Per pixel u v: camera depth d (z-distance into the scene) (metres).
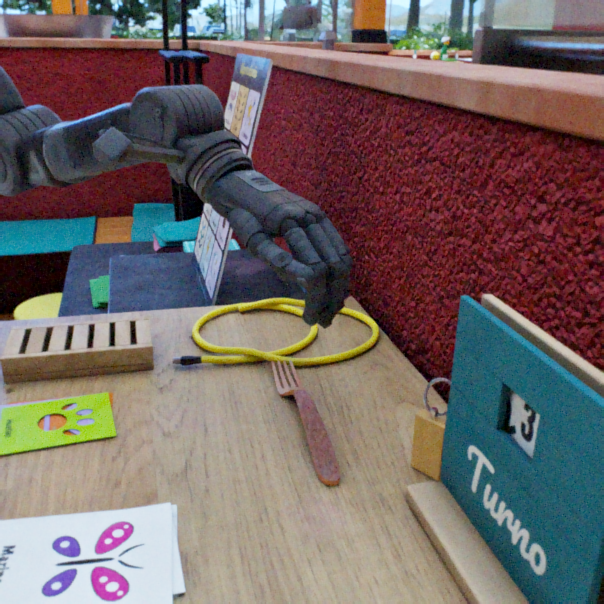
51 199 2.610
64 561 0.449
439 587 0.438
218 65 2.134
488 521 0.450
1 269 2.659
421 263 0.728
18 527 0.479
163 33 2.062
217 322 0.833
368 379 0.702
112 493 0.522
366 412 0.640
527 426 0.413
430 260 0.705
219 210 0.612
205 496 0.520
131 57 2.499
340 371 0.717
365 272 0.907
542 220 0.508
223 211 0.609
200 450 0.577
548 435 0.377
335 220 1.024
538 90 0.488
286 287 1.096
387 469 0.557
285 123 1.299
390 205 0.803
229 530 0.485
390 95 0.782
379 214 0.841
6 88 0.858
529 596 0.408
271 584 0.438
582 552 0.354
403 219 0.767
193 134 0.641
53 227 2.507
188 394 0.666
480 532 0.463
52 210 2.625
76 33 2.619
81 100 2.511
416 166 0.723
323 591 0.434
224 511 0.504
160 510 0.500
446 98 0.628
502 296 0.571
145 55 2.507
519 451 0.411
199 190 0.627
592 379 0.361
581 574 0.355
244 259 1.227
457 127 0.628
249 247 0.575
